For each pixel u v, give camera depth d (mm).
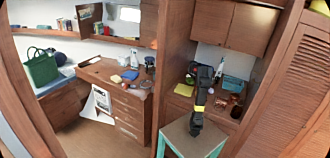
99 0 1896
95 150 1760
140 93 1517
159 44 1000
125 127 1860
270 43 1054
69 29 1969
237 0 1310
